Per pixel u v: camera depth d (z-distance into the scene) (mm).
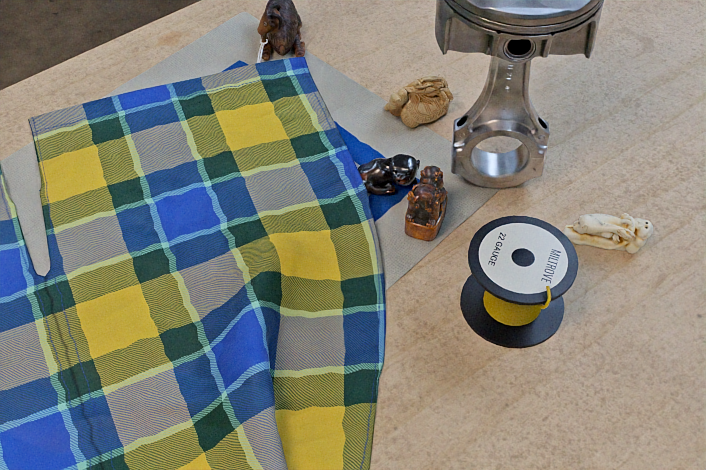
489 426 531
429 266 600
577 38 530
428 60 721
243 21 746
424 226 601
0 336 562
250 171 644
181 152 654
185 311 573
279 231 606
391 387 546
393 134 671
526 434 529
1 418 528
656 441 526
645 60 725
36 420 528
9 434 522
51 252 601
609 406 540
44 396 537
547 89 703
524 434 529
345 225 615
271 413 510
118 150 655
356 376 548
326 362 553
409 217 602
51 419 528
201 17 750
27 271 591
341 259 598
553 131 676
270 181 638
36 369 548
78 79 704
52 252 600
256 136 664
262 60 718
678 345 566
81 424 527
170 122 672
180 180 638
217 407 523
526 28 490
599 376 552
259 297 552
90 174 641
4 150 659
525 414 536
